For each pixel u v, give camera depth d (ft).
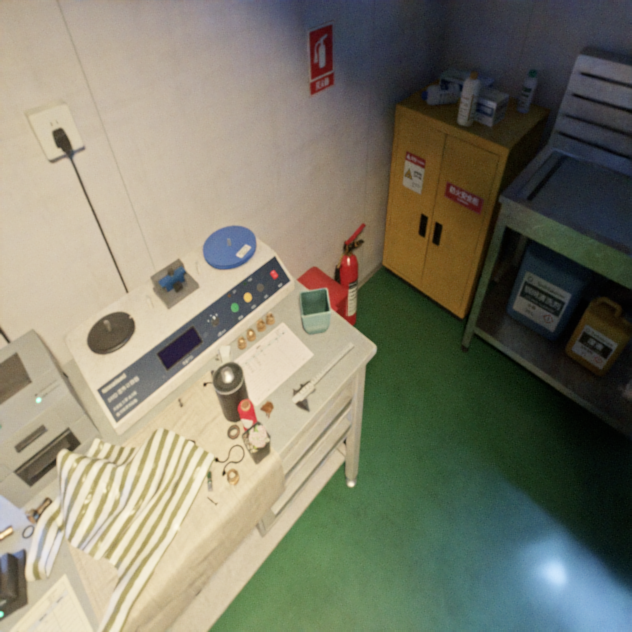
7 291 3.140
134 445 3.062
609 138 5.104
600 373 5.579
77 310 3.647
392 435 5.790
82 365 3.181
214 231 4.512
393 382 6.372
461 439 5.721
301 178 5.270
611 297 5.518
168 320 3.477
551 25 5.335
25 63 2.663
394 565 4.715
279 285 3.942
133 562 2.519
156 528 2.665
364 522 5.034
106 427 3.167
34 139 2.873
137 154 3.488
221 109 3.942
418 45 6.058
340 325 3.812
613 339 5.221
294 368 3.502
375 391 6.273
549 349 5.959
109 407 3.040
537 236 4.849
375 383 6.368
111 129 3.242
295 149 4.963
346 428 3.946
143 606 2.399
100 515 2.637
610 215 4.657
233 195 4.509
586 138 5.295
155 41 3.224
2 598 2.306
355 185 6.310
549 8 5.269
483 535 4.899
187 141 3.803
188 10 3.320
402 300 7.532
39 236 3.156
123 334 3.312
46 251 3.240
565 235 4.590
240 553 4.290
